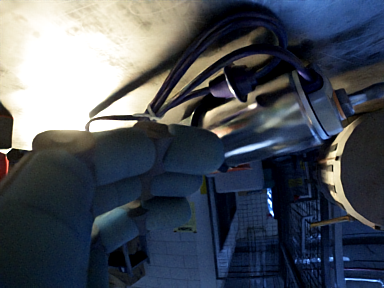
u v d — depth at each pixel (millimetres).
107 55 77
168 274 2176
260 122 96
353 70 99
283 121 88
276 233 5197
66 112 134
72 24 54
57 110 127
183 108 159
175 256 2186
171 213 64
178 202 66
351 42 72
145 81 107
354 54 82
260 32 70
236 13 57
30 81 82
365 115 183
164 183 60
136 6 52
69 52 69
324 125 80
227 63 76
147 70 96
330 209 4807
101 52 74
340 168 189
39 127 155
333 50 79
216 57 89
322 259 541
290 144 95
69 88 100
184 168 52
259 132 99
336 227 4416
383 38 70
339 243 4310
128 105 140
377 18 59
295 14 58
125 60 84
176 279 2138
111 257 2208
